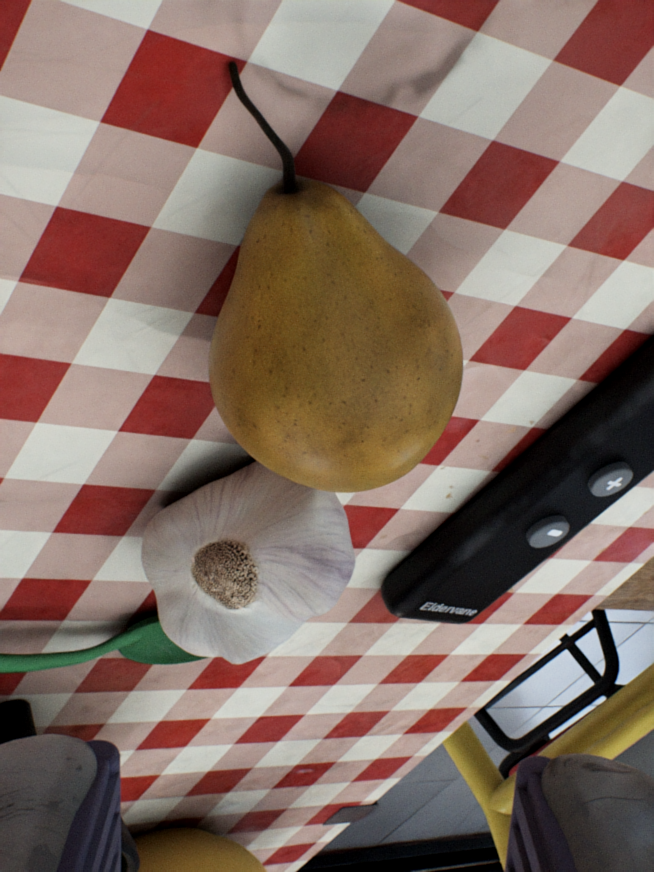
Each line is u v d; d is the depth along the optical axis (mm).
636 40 318
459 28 296
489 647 587
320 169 317
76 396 354
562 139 337
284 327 298
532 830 113
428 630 551
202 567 383
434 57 301
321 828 709
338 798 680
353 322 296
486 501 462
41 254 309
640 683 700
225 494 387
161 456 389
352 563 384
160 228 315
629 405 425
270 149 306
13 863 101
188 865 596
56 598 432
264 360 301
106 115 283
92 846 108
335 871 3160
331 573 375
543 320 398
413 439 312
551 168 344
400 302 301
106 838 112
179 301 337
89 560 421
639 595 1018
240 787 622
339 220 295
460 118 319
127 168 297
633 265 391
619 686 1609
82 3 260
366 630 531
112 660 479
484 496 464
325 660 540
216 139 298
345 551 379
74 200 299
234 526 382
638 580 993
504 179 341
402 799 3055
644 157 353
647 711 677
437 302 312
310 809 679
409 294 304
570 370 426
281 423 305
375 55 294
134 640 458
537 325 399
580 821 110
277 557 374
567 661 2700
